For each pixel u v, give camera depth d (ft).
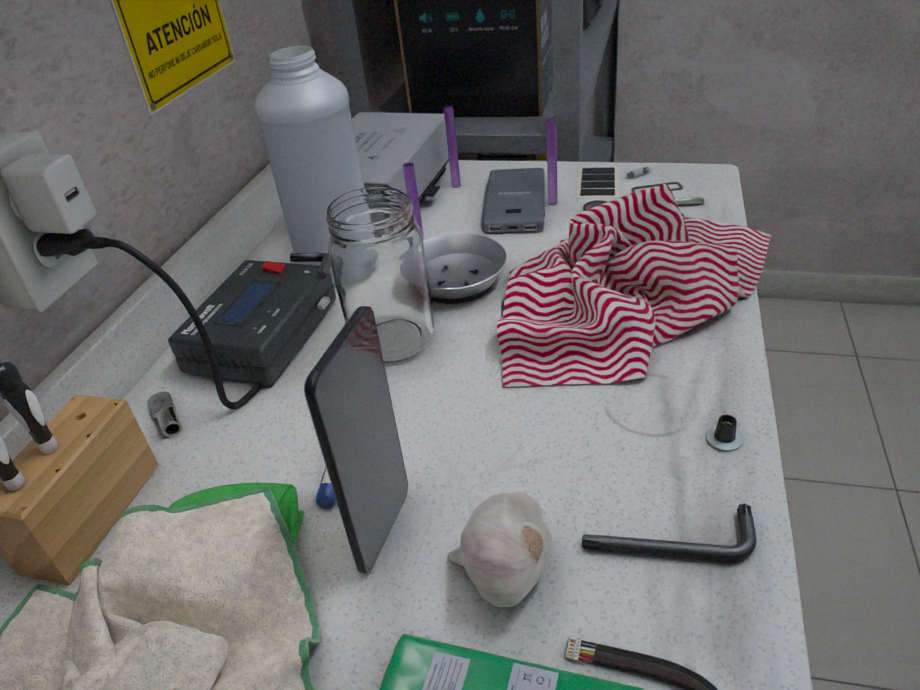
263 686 1.212
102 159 2.038
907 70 5.373
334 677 1.307
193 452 1.818
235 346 1.938
